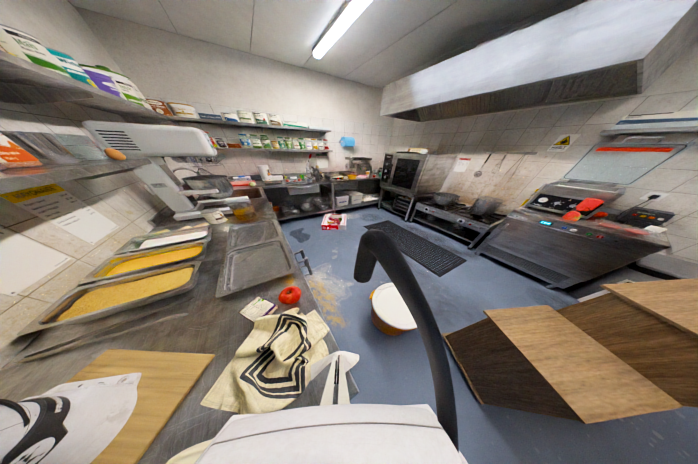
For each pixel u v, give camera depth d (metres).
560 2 0.989
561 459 0.664
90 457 0.242
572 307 0.691
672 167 1.140
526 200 1.801
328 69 1.920
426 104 1.579
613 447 0.695
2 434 0.187
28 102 0.561
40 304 0.436
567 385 0.505
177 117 1.524
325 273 1.609
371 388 0.844
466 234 2.179
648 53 0.716
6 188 0.291
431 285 1.505
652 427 0.749
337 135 2.609
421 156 2.020
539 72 0.970
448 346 0.998
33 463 0.201
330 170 2.960
